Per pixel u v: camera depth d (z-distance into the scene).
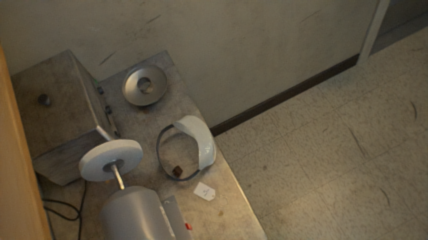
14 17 0.886
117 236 0.744
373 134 1.806
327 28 1.569
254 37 1.387
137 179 1.023
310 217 1.682
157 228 0.755
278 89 1.828
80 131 0.883
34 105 0.935
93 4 0.956
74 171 0.998
